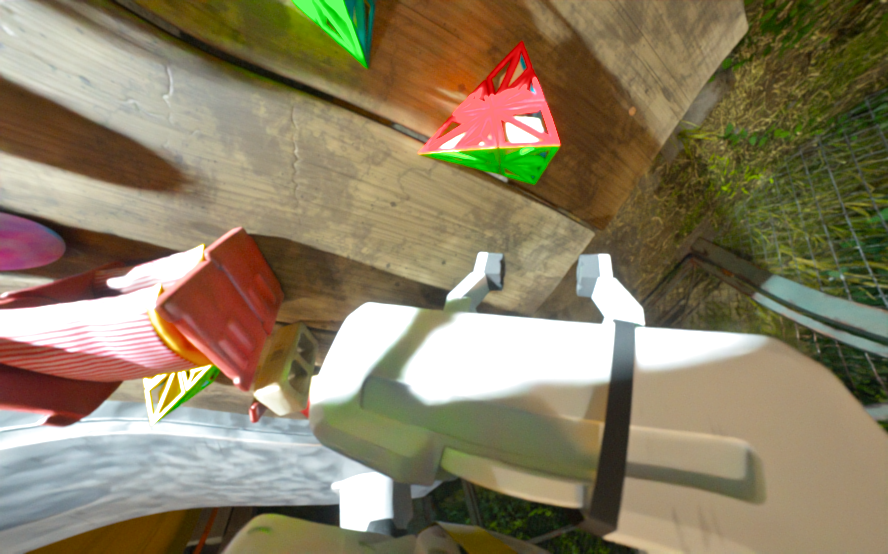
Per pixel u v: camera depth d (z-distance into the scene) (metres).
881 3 0.910
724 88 0.940
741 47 0.863
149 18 0.524
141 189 0.134
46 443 0.231
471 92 0.150
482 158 0.151
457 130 0.148
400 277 0.222
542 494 0.062
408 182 0.176
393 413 0.103
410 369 0.110
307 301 0.215
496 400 0.092
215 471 0.355
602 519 0.055
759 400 0.065
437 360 0.108
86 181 0.125
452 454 0.081
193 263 0.143
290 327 0.218
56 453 0.244
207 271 0.121
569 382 0.088
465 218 0.202
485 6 0.123
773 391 0.065
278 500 0.495
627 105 0.172
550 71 0.150
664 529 0.056
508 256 0.235
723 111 1.014
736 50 0.865
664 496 0.060
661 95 0.172
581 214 0.225
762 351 0.071
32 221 0.127
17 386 0.109
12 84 0.104
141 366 0.120
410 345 0.116
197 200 0.147
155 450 0.285
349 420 0.099
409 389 0.107
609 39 0.143
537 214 0.215
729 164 1.214
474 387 0.097
